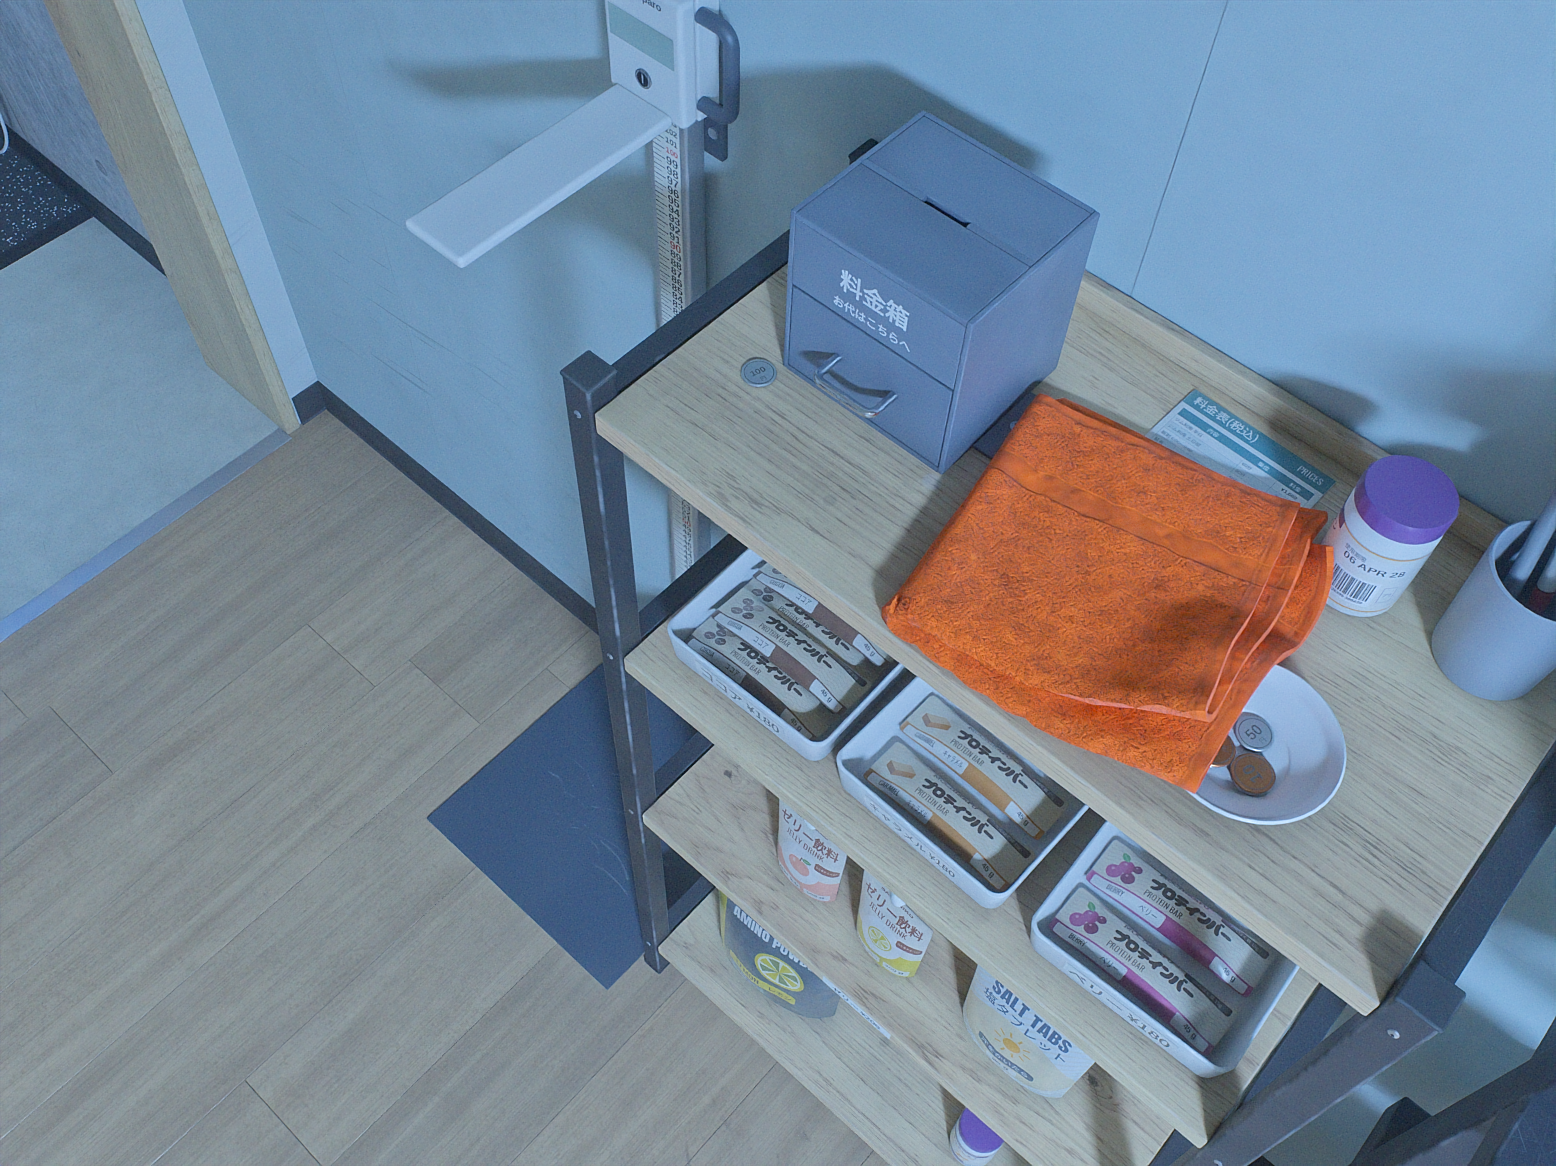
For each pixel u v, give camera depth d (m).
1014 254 0.793
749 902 1.346
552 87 1.250
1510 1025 1.154
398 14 1.353
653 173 1.173
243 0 1.562
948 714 1.105
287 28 1.532
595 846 1.879
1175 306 0.914
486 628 2.061
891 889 1.056
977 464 0.876
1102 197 0.899
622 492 0.980
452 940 1.808
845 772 1.048
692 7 0.995
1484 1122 0.816
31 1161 1.650
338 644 2.039
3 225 2.476
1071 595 0.805
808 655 1.107
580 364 0.883
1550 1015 1.110
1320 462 0.885
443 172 1.494
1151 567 0.817
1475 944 0.721
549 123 1.291
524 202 1.014
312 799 1.907
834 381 0.886
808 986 1.576
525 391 1.706
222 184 1.872
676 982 1.787
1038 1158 1.228
